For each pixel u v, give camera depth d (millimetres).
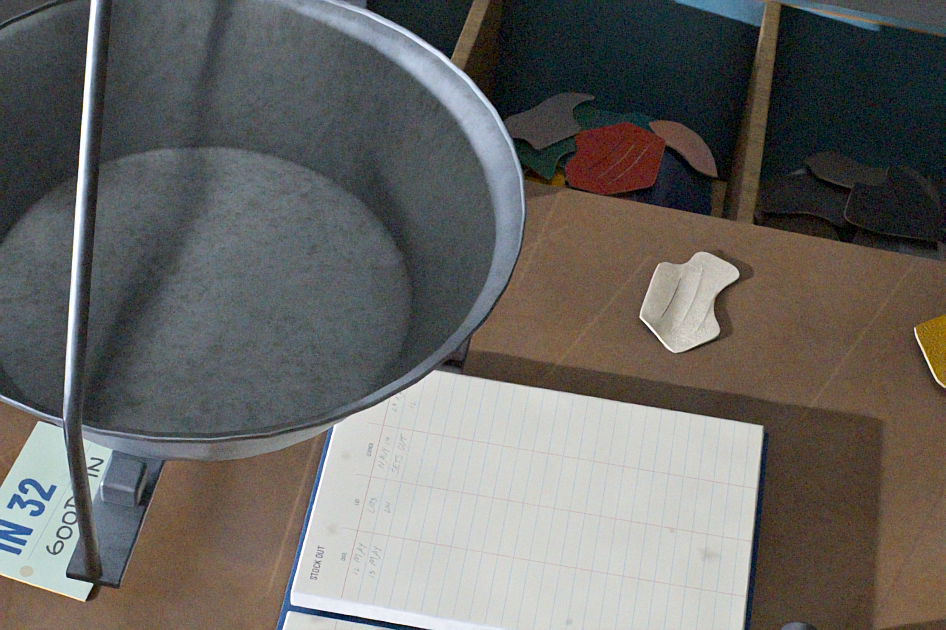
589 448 1218
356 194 1016
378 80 1004
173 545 1170
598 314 1305
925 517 1221
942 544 1209
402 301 977
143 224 996
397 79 998
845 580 1188
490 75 1835
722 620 1148
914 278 1345
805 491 1228
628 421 1233
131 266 979
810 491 1228
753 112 1614
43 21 990
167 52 1015
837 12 1764
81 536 844
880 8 2888
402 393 1234
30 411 836
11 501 1179
